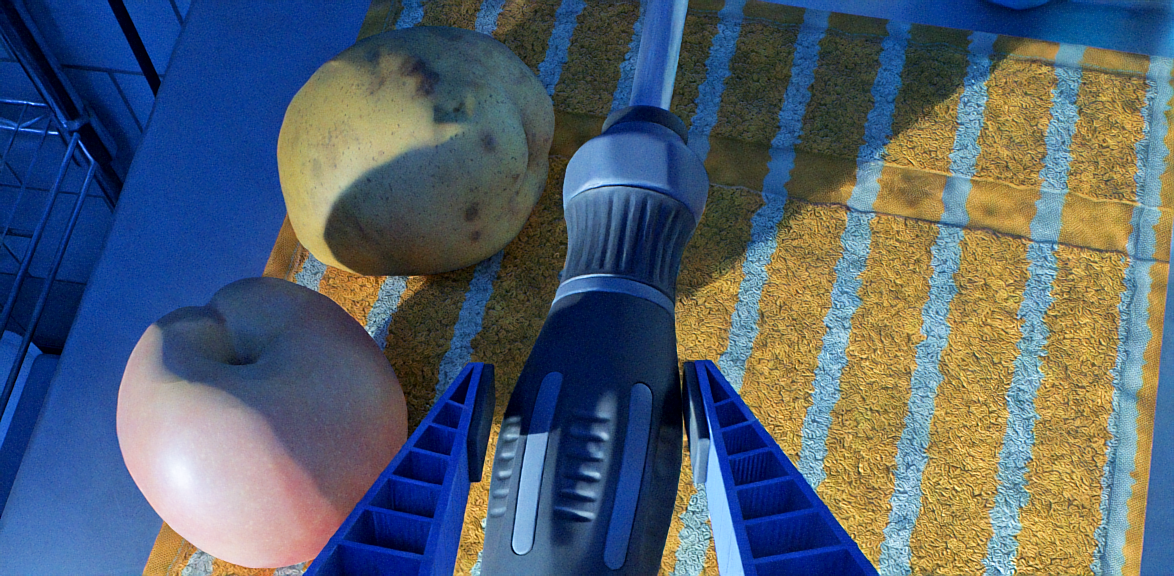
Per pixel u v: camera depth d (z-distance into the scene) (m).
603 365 0.176
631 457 0.173
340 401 0.257
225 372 0.247
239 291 0.266
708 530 0.306
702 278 0.334
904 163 0.342
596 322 0.179
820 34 0.361
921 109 0.348
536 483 0.174
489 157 0.285
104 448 0.337
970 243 0.330
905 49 0.356
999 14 0.363
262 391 0.246
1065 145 0.339
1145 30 0.355
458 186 0.285
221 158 0.371
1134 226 0.327
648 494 0.175
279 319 0.262
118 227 0.365
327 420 0.255
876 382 0.317
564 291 0.187
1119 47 0.354
